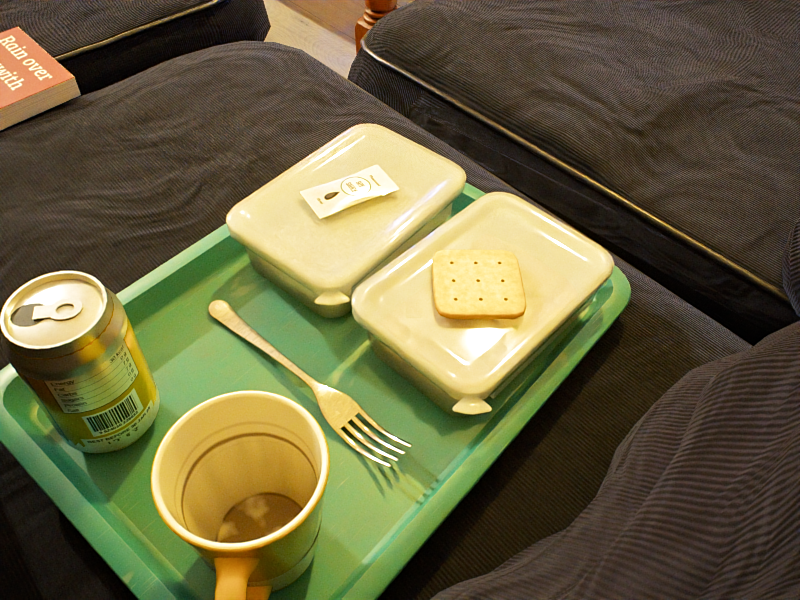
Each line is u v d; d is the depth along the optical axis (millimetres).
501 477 450
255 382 484
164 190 641
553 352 509
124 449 446
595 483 447
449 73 750
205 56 804
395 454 451
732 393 234
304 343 507
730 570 173
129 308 502
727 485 203
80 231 598
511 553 417
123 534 394
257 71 773
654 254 627
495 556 416
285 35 1634
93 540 385
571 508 436
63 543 422
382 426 464
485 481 448
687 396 313
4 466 456
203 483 377
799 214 617
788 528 156
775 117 716
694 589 183
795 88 752
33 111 724
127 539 392
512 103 711
